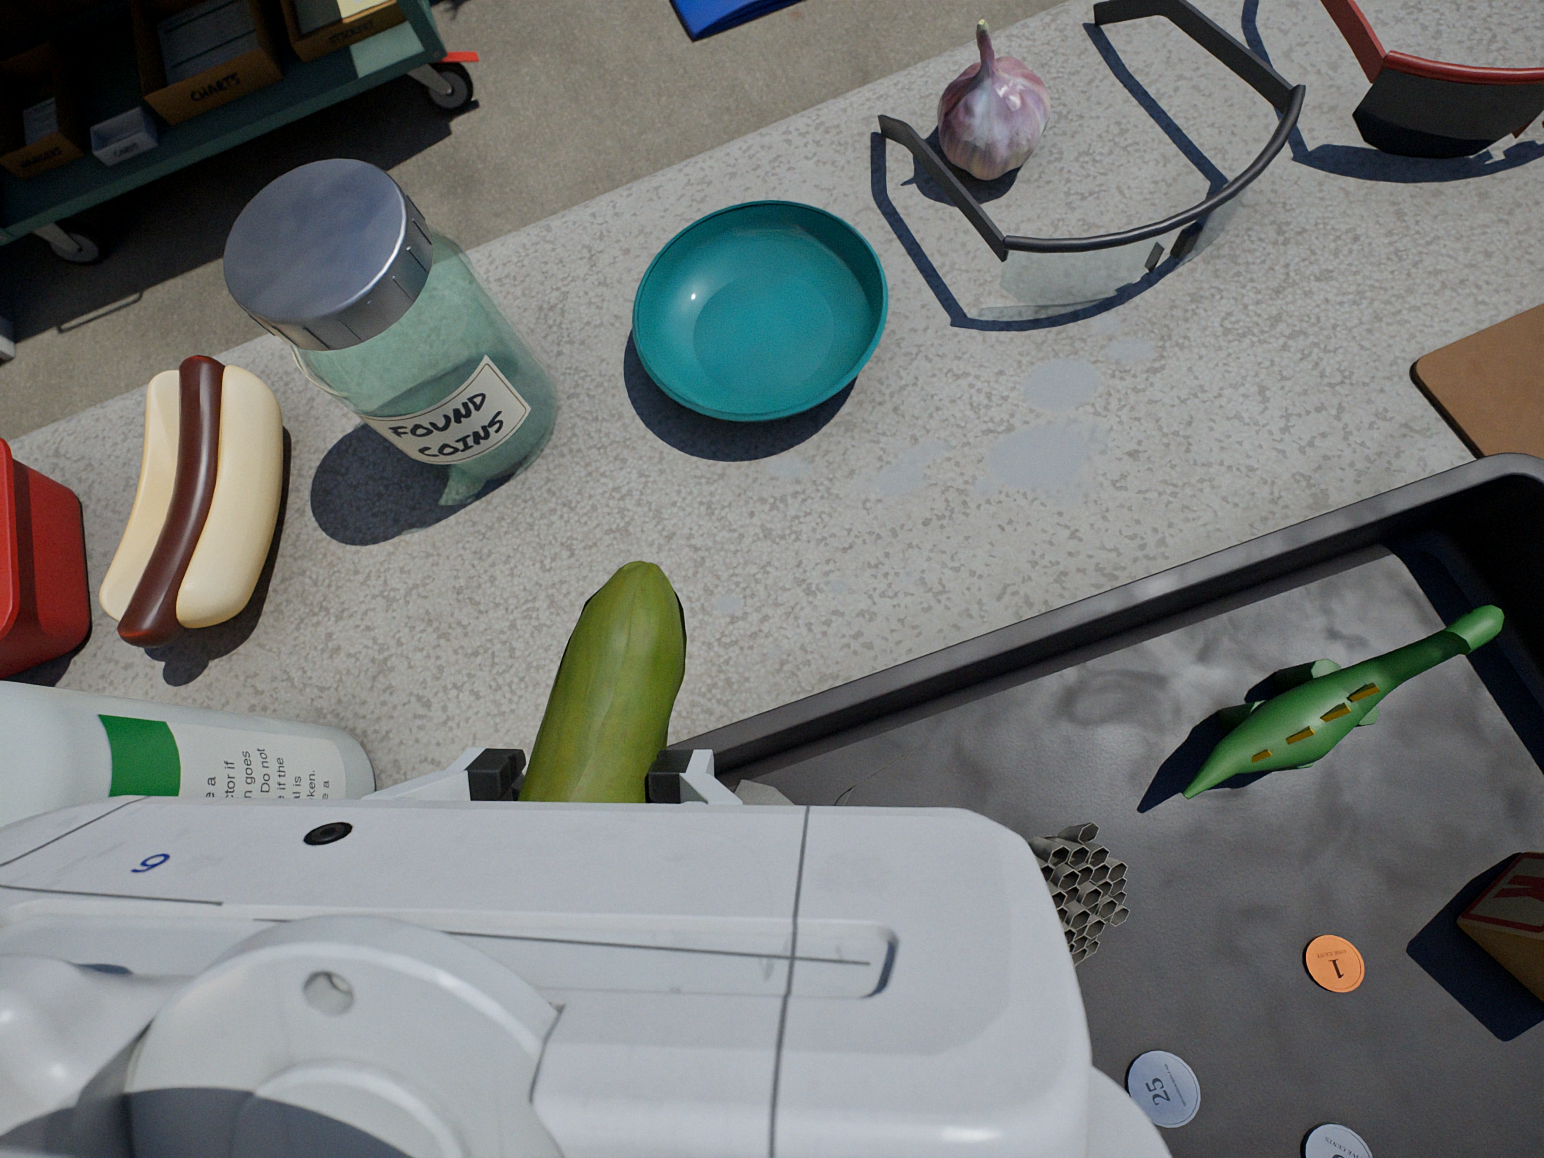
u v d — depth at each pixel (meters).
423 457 0.345
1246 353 0.342
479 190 1.415
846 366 0.354
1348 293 0.344
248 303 0.260
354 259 0.259
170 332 1.423
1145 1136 0.092
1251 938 0.275
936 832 0.137
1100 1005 0.276
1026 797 0.299
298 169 0.275
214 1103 0.095
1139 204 0.371
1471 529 0.293
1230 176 0.369
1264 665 0.301
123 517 0.404
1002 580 0.329
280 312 0.257
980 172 0.371
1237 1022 0.269
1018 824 0.297
